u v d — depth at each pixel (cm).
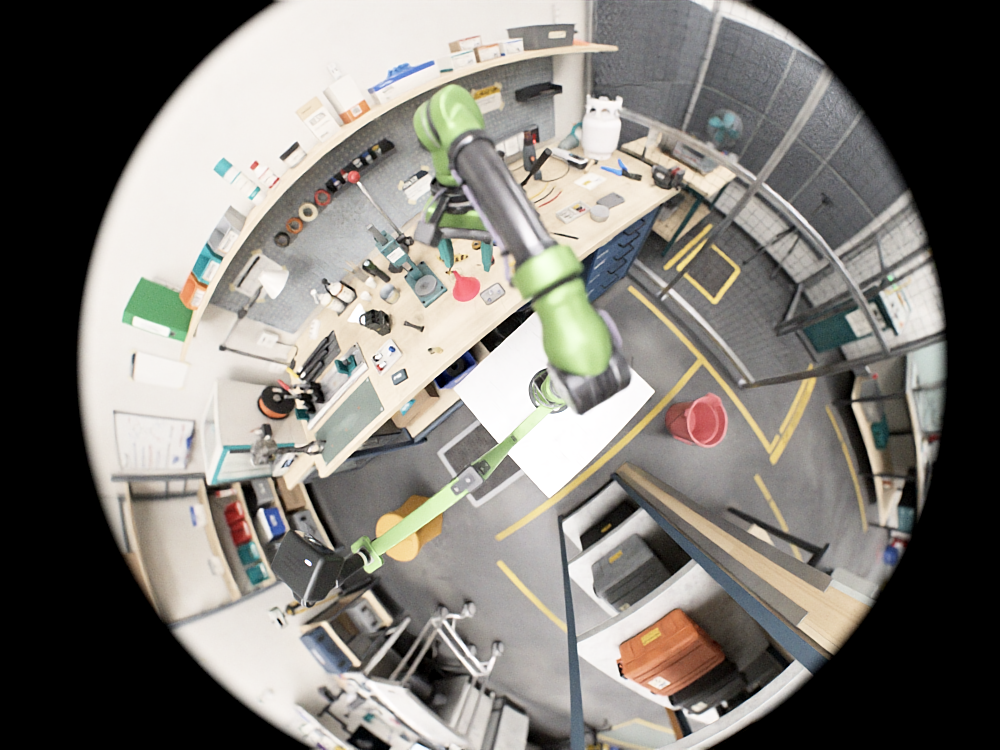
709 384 130.8
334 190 54.1
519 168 90.5
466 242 81.8
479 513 137.3
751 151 84.9
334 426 72.0
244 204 34.2
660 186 73.7
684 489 117.5
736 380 126.7
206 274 28.4
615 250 96.9
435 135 13.4
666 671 19.7
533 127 74.5
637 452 130.4
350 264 78.5
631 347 147.7
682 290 150.6
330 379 75.8
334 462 68.6
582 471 133.8
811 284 99.5
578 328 16.3
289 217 49.1
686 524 52.7
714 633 26.7
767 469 104.4
